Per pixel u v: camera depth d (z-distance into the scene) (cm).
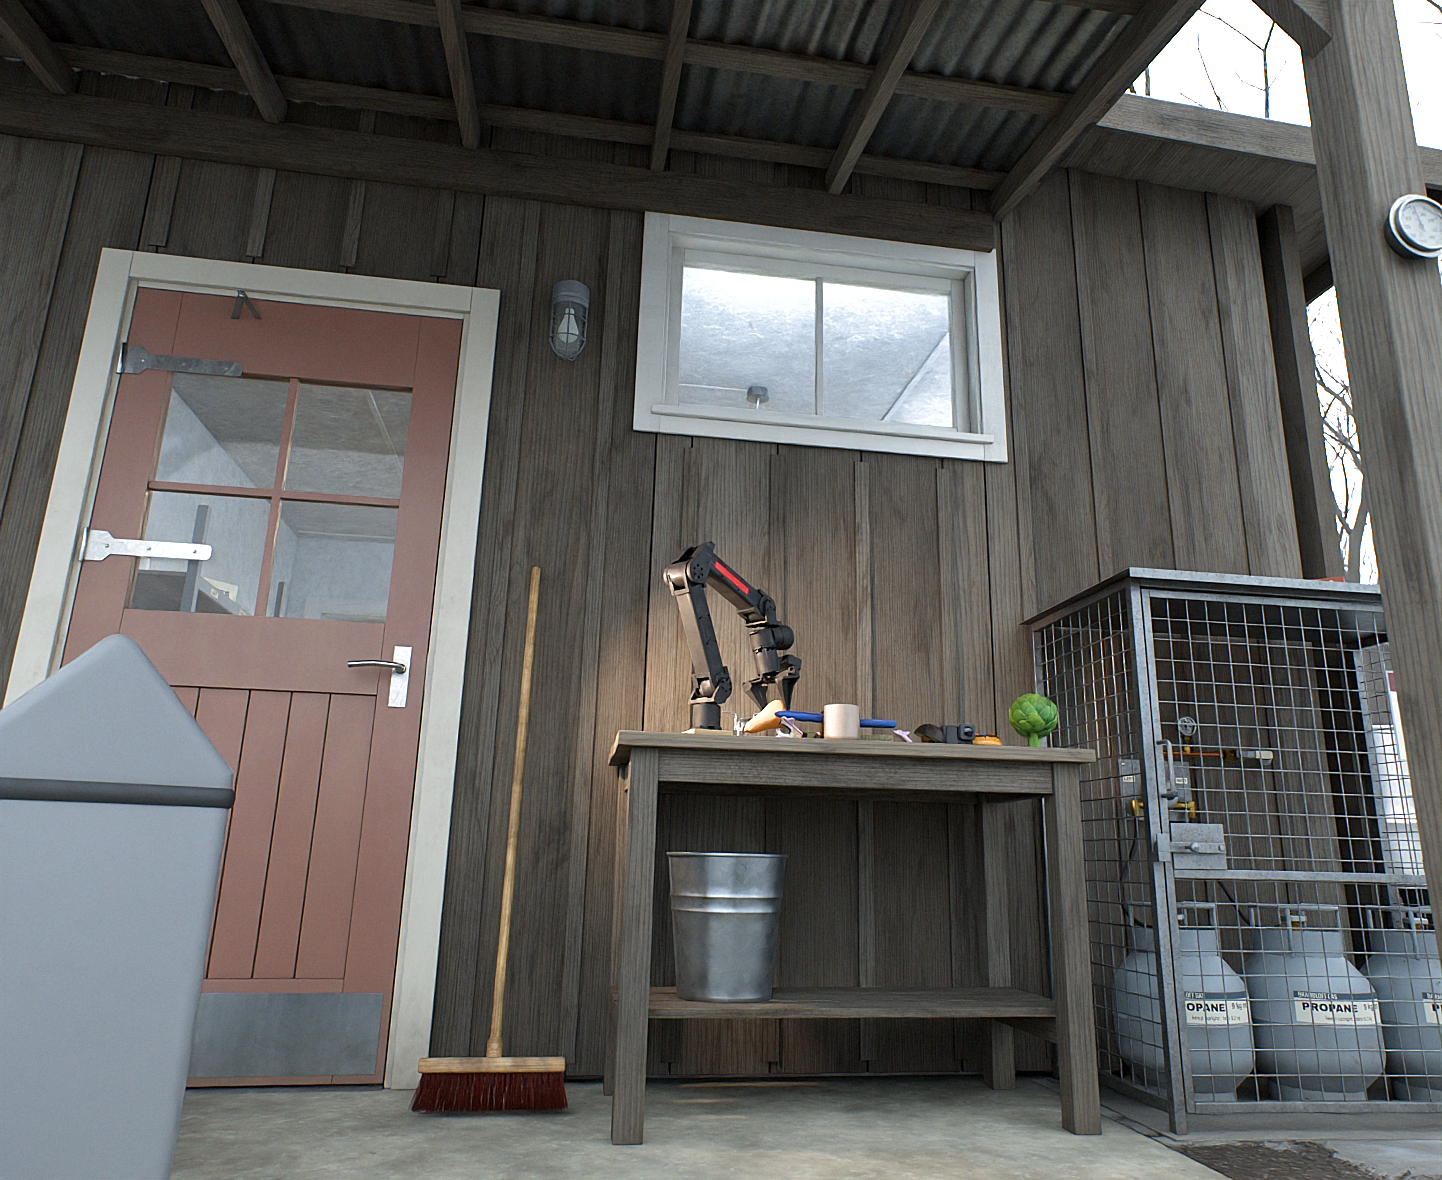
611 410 291.1
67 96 284.4
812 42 264.4
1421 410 140.9
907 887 270.0
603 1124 209.3
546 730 265.3
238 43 258.1
